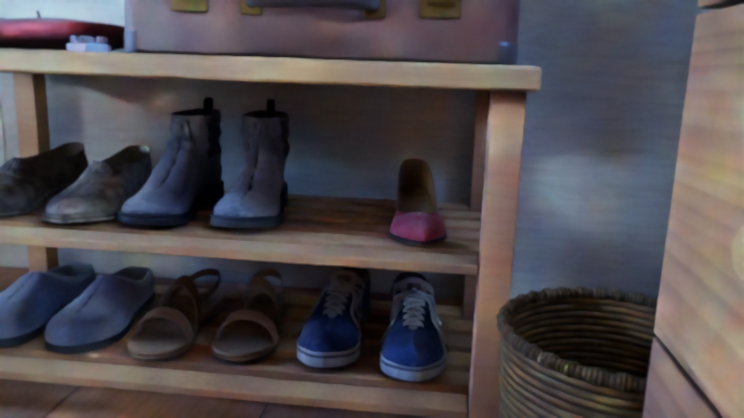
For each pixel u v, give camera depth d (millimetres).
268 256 748
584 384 491
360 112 1089
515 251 1108
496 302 726
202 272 1056
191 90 1113
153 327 939
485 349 739
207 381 811
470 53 710
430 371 813
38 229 811
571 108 1049
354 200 1057
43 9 1113
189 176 903
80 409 868
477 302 730
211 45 740
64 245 775
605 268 1096
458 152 1084
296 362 871
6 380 939
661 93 1029
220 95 1110
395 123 1086
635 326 662
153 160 1147
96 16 1105
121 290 953
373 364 896
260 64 688
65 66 713
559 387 505
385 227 883
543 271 1110
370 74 677
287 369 850
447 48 712
